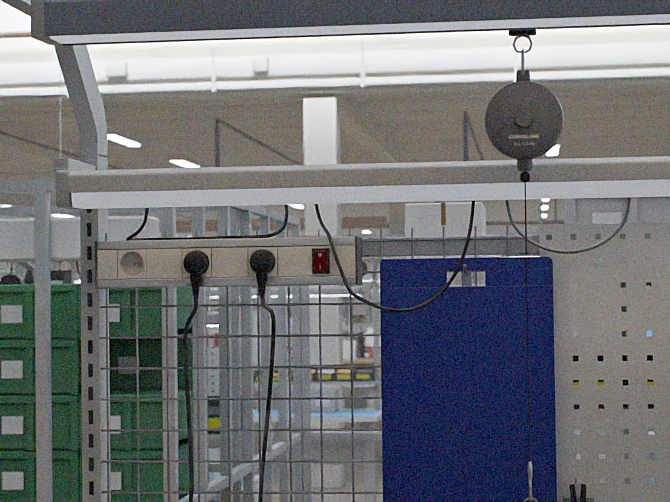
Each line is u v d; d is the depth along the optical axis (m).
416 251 2.473
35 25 2.131
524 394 2.408
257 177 2.327
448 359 2.425
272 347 2.443
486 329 2.420
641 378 2.411
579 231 2.429
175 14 2.108
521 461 2.403
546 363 2.406
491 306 2.420
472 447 2.414
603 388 2.417
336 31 2.125
